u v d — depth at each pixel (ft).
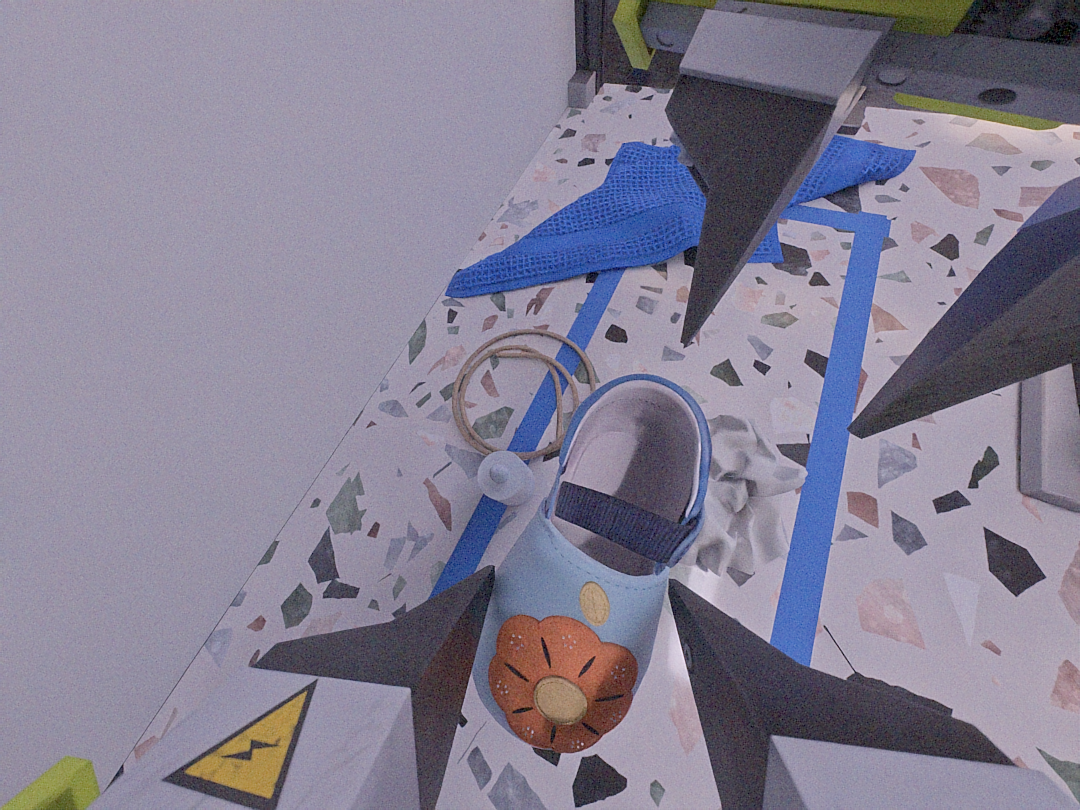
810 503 1.002
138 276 0.671
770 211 0.275
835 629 0.884
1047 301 0.209
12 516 0.637
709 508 0.923
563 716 0.314
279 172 0.819
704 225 0.305
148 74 0.595
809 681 0.219
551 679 0.312
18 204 0.529
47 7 0.493
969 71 0.228
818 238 1.356
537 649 0.321
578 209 1.551
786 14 0.257
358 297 1.147
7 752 0.754
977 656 0.826
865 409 0.305
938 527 0.936
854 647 0.865
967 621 0.853
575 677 0.312
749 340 1.230
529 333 1.368
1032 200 1.284
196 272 0.748
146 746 1.008
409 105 1.061
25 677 0.736
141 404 0.745
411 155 1.132
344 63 0.859
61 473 0.674
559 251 1.482
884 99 5.256
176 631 0.999
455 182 1.361
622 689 0.320
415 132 1.115
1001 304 0.229
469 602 0.313
